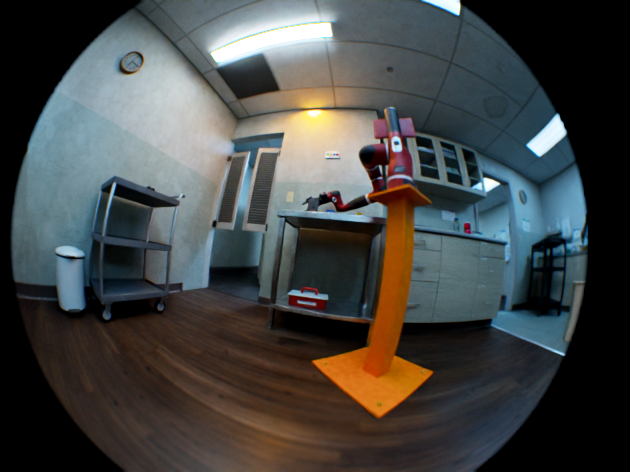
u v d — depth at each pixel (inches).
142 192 30.19
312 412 17.01
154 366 17.62
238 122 84.44
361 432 12.43
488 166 59.03
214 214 82.65
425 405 14.59
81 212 21.25
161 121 41.01
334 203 60.48
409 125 30.10
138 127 33.03
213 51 35.94
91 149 19.35
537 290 35.55
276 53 41.35
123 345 17.86
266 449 9.61
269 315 46.93
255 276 151.63
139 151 36.97
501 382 9.26
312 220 51.75
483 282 39.79
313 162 70.58
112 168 28.98
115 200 32.74
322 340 43.01
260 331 44.14
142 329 26.33
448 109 46.68
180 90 42.34
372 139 65.68
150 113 35.09
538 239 40.80
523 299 42.92
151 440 4.62
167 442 5.70
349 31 27.58
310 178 70.06
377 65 40.29
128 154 33.21
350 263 62.93
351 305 54.54
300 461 8.21
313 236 67.18
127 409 6.57
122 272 37.11
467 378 16.75
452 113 47.56
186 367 21.18
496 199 97.15
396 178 28.46
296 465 7.58
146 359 18.17
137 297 30.18
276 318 56.61
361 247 62.62
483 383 12.63
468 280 41.96
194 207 68.69
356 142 67.20
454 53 17.33
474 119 42.30
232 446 8.98
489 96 23.98
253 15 21.70
